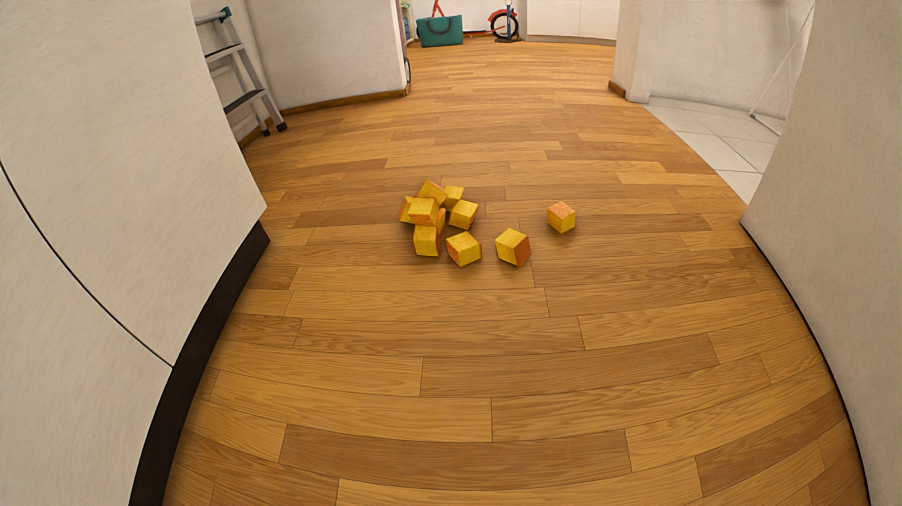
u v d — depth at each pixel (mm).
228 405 381
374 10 1144
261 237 648
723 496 233
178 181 359
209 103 409
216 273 447
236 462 313
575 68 1784
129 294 260
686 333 435
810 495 167
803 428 251
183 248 372
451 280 566
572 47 2498
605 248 597
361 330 495
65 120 145
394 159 933
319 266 612
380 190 807
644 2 947
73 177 171
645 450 315
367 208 751
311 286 572
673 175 790
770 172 490
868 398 182
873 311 214
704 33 1089
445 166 875
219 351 457
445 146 972
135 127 262
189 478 273
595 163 847
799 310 410
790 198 436
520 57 2070
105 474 136
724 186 743
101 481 124
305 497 291
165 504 225
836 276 312
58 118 133
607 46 2684
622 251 587
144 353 270
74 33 117
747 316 433
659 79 1306
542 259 589
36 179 115
